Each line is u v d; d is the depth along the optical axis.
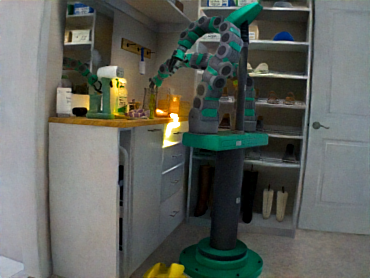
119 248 1.779
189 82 3.065
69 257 1.763
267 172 2.929
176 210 2.607
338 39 2.554
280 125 2.866
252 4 1.825
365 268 2.011
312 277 1.923
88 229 1.708
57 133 1.714
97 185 1.668
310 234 2.668
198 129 1.814
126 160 1.701
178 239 2.497
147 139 1.923
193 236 2.572
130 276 1.882
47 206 1.780
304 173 2.736
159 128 2.098
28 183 1.682
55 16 1.696
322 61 2.607
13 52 1.771
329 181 2.668
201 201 2.903
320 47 2.601
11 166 1.835
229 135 1.834
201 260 1.998
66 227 1.749
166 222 2.386
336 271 1.991
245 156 2.754
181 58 1.978
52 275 1.792
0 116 1.832
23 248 1.739
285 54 2.802
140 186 1.877
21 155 1.681
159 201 2.206
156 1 2.383
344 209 2.644
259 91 2.766
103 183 1.657
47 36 1.635
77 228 1.728
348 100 2.574
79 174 1.694
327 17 2.560
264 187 2.947
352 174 2.608
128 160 1.770
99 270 1.713
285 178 2.888
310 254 2.269
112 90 2.410
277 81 2.842
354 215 2.622
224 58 1.704
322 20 2.575
